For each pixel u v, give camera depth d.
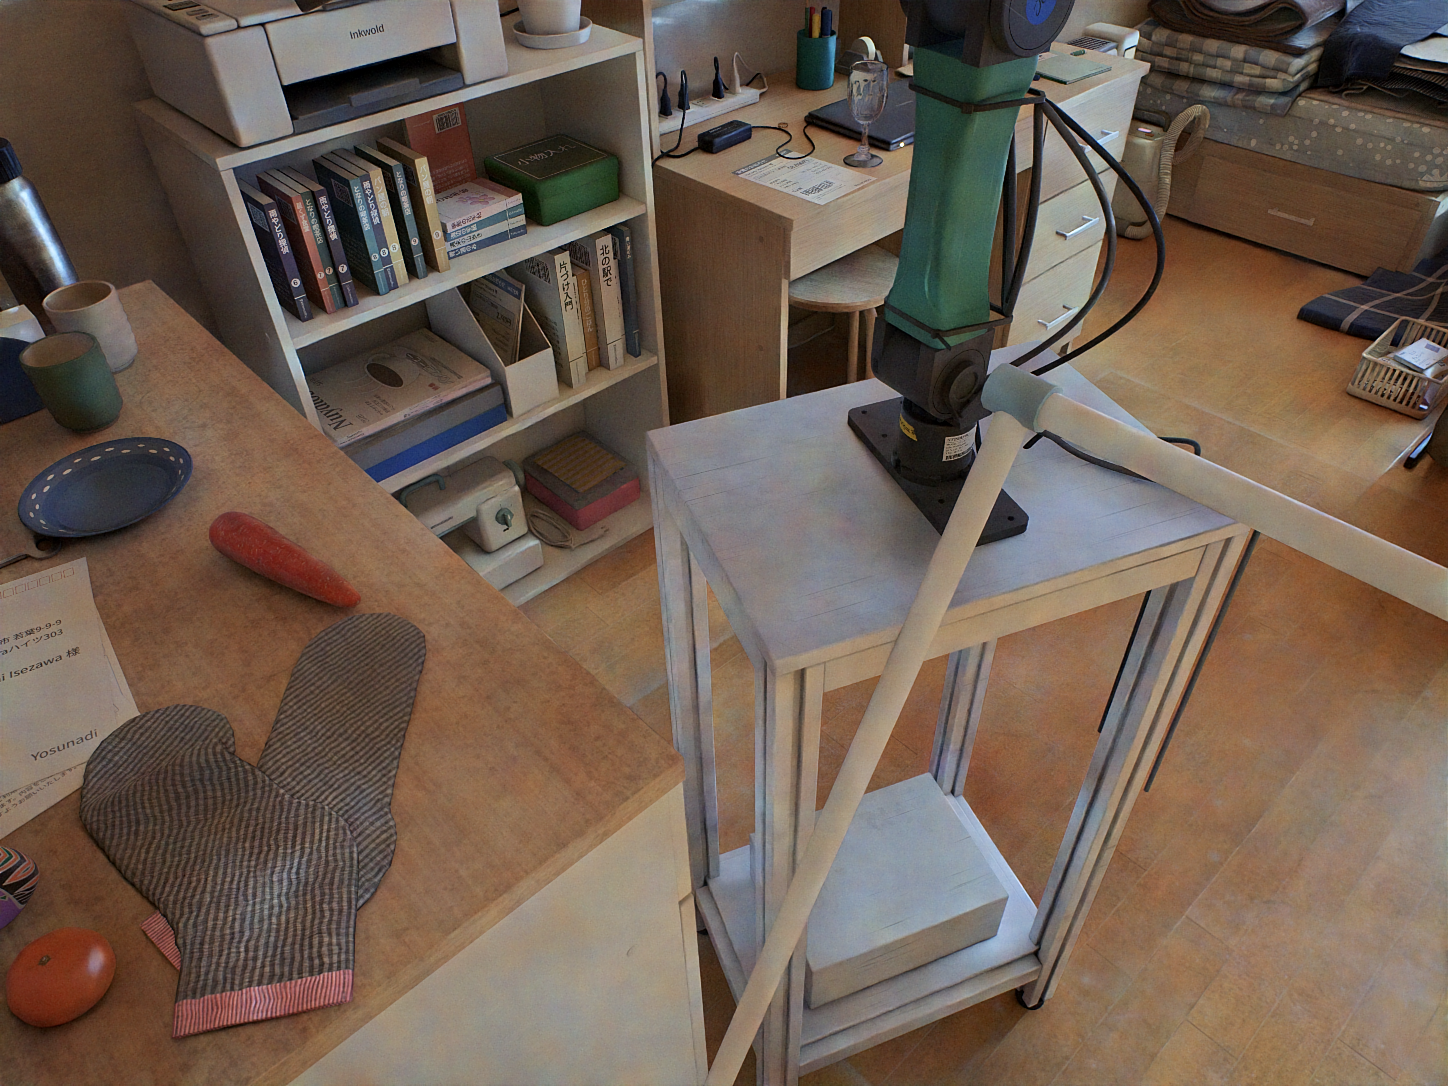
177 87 1.321
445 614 0.802
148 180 1.496
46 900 0.625
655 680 1.864
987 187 0.687
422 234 1.554
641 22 1.695
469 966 0.652
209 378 1.075
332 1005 0.571
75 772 0.695
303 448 0.975
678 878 0.807
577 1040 0.815
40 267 1.077
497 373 1.762
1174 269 3.007
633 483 2.198
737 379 1.965
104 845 0.647
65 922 0.614
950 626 0.769
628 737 0.707
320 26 1.249
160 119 1.360
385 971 0.586
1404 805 1.627
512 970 0.691
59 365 0.942
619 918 0.763
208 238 1.440
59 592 0.829
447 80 1.397
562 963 0.736
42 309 1.101
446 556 0.853
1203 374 2.581
